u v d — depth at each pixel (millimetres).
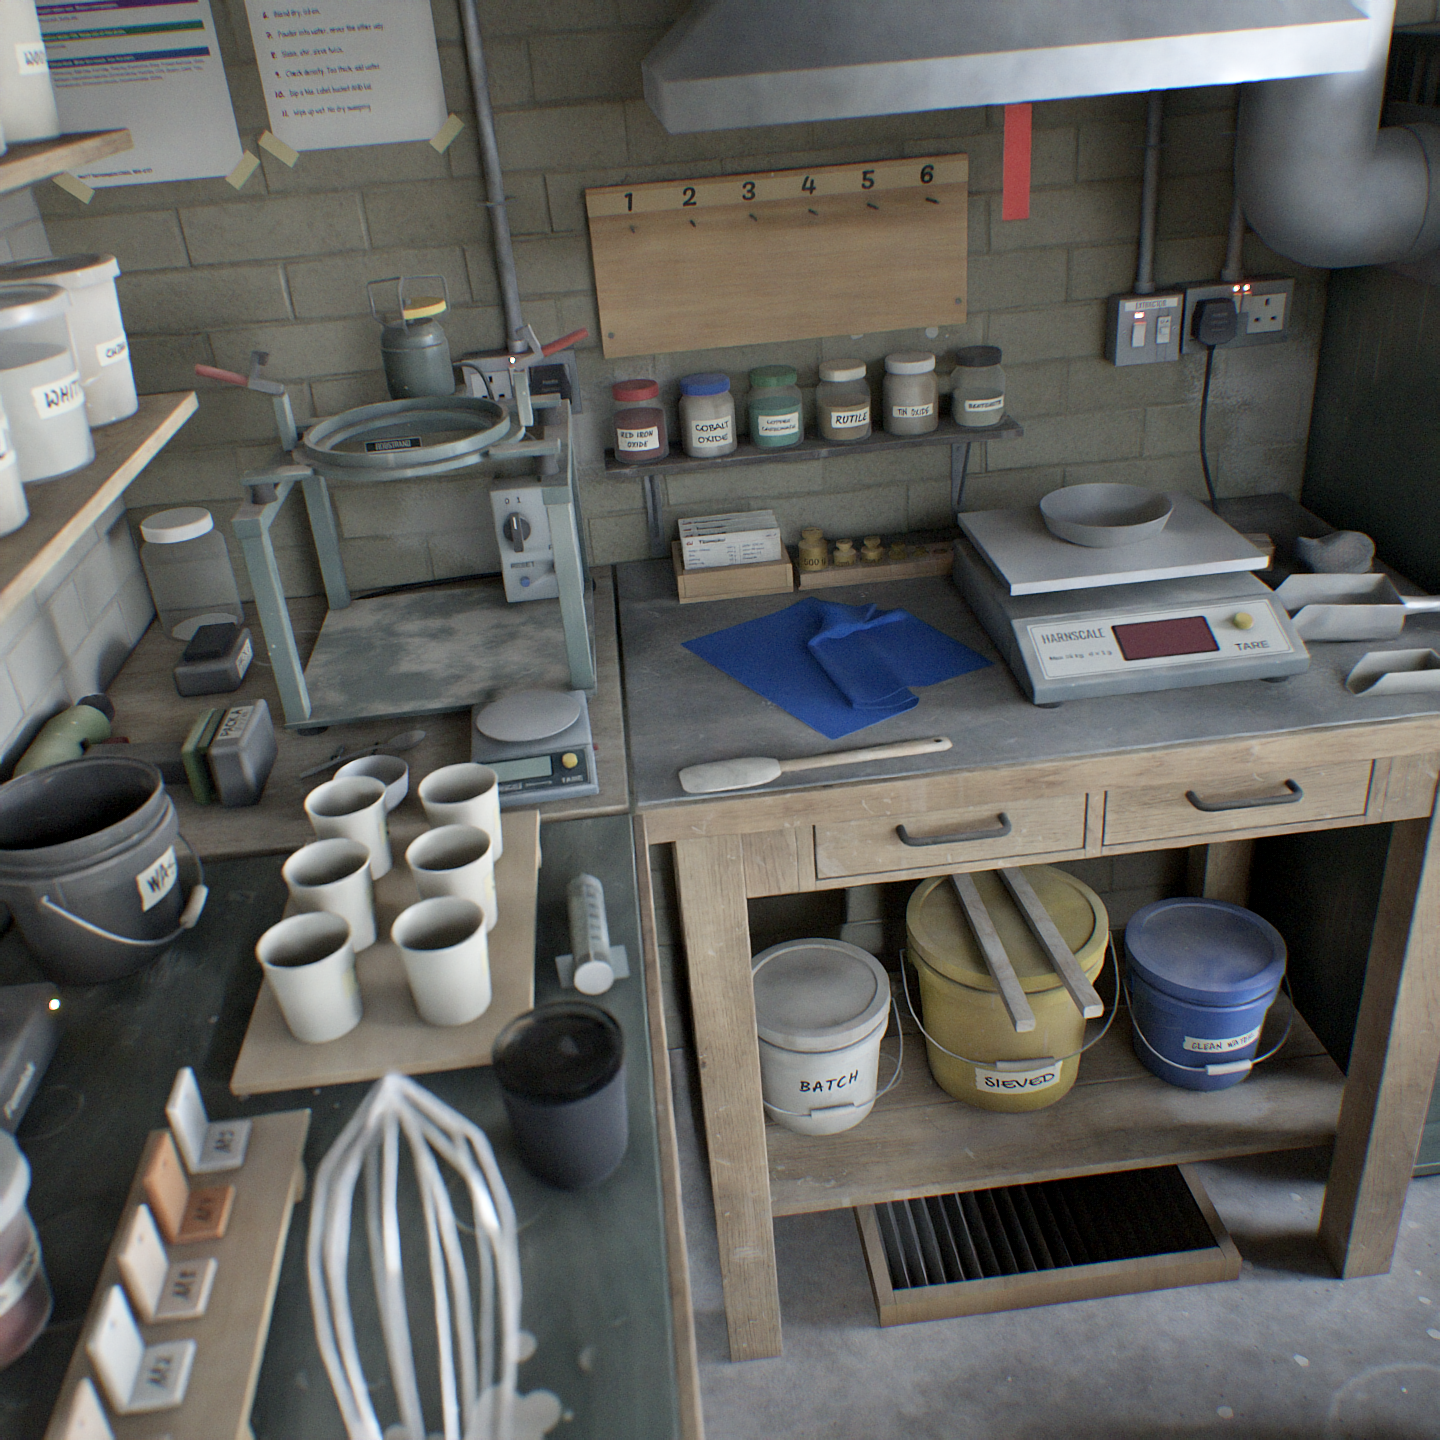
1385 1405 1697
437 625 1739
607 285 1747
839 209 1732
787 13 1179
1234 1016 1820
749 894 1474
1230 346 1838
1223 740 1388
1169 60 1197
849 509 1940
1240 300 1804
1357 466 1829
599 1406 785
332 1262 504
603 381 1823
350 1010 1046
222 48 1601
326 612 1863
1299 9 1196
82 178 1650
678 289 1758
